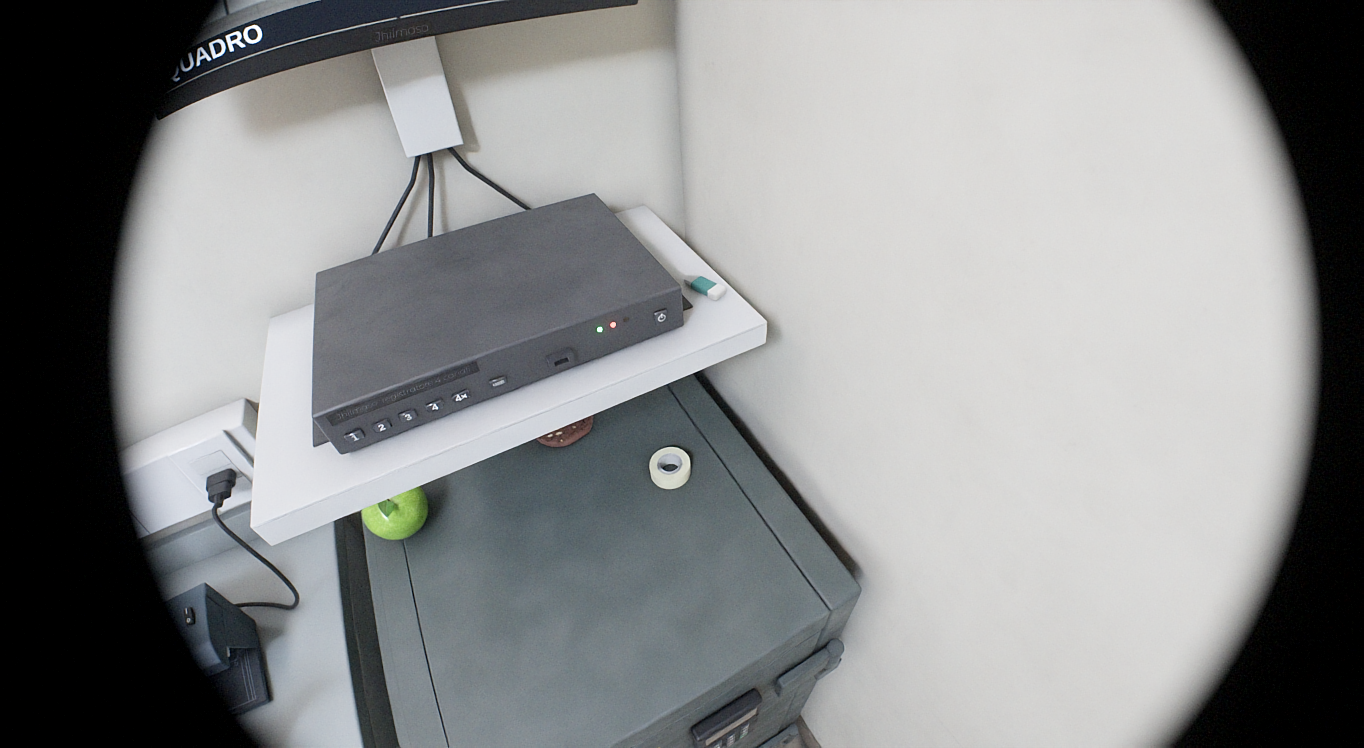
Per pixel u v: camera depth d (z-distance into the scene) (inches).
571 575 24.08
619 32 22.61
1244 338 8.89
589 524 26.04
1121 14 8.81
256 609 23.80
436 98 19.65
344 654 22.62
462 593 23.31
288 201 19.55
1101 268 11.19
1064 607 15.28
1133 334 11.01
